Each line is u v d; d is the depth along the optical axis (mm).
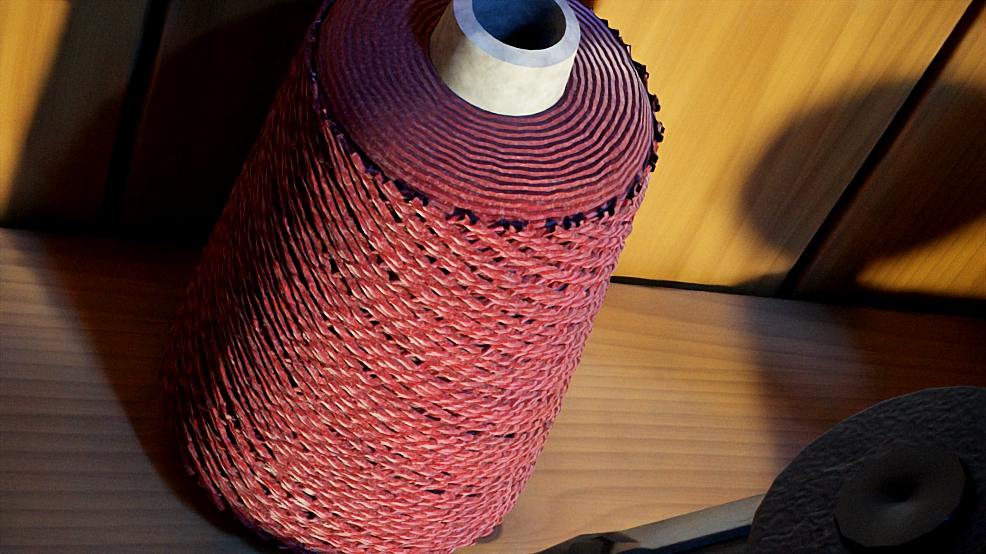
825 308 636
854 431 82
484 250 417
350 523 491
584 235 425
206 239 577
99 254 558
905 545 74
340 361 447
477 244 415
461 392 453
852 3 526
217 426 485
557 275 429
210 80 520
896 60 548
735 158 576
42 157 537
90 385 531
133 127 538
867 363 627
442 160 409
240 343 467
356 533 490
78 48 504
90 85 516
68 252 555
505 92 416
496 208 411
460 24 413
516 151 416
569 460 566
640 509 563
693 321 614
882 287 642
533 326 442
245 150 546
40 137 530
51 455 513
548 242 419
